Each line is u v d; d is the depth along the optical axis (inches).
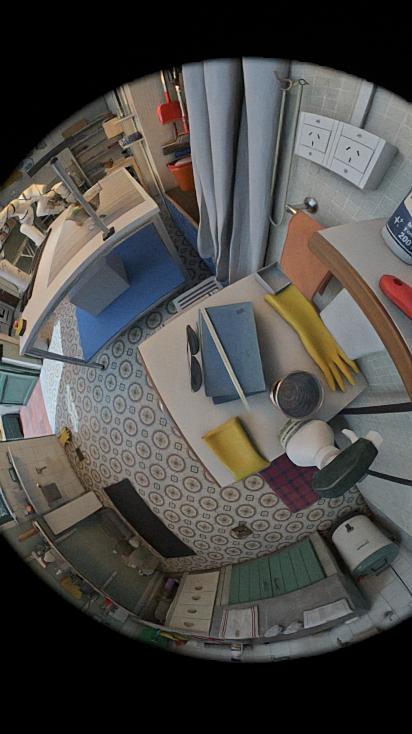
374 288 4.03
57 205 12.09
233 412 14.51
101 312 38.01
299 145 3.95
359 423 20.89
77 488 32.78
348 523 31.65
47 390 42.39
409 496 12.87
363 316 8.02
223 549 34.75
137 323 46.80
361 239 4.38
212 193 13.38
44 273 16.68
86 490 36.06
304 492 18.50
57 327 47.18
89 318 37.79
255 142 5.08
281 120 2.97
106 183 23.15
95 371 44.25
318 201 7.70
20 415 38.48
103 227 14.94
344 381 14.95
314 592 11.89
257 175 7.85
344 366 14.56
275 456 13.88
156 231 53.68
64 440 37.74
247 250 21.54
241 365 13.49
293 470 19.08
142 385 43.81
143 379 44.09
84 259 16.18
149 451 40.73
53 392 42.41
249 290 16.33
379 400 14.34
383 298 3.99
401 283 3.43
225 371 13.41
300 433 10.01
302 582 17.13
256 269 19.09
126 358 45.03
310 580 16.92
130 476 38.94
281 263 12.80
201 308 14.06
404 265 4.29
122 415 42.24
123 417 42.15
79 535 16.96
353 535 26.07
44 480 19.99
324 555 24.32
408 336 3.81
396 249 4.08
